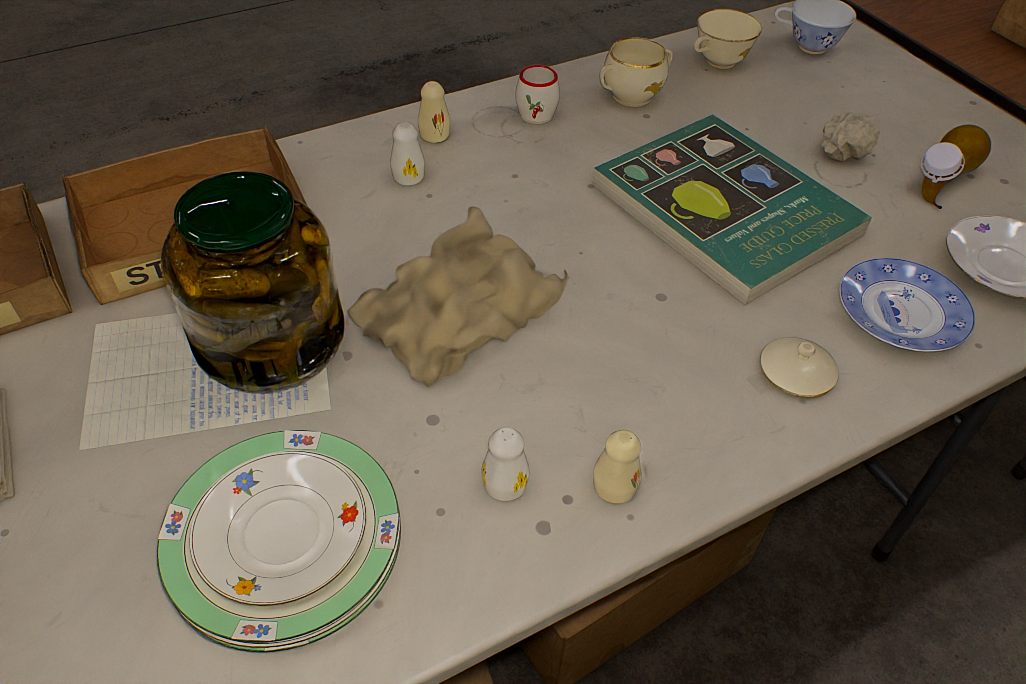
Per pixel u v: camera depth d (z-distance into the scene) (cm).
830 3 133.0
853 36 137.1
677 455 81.6
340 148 113.4
